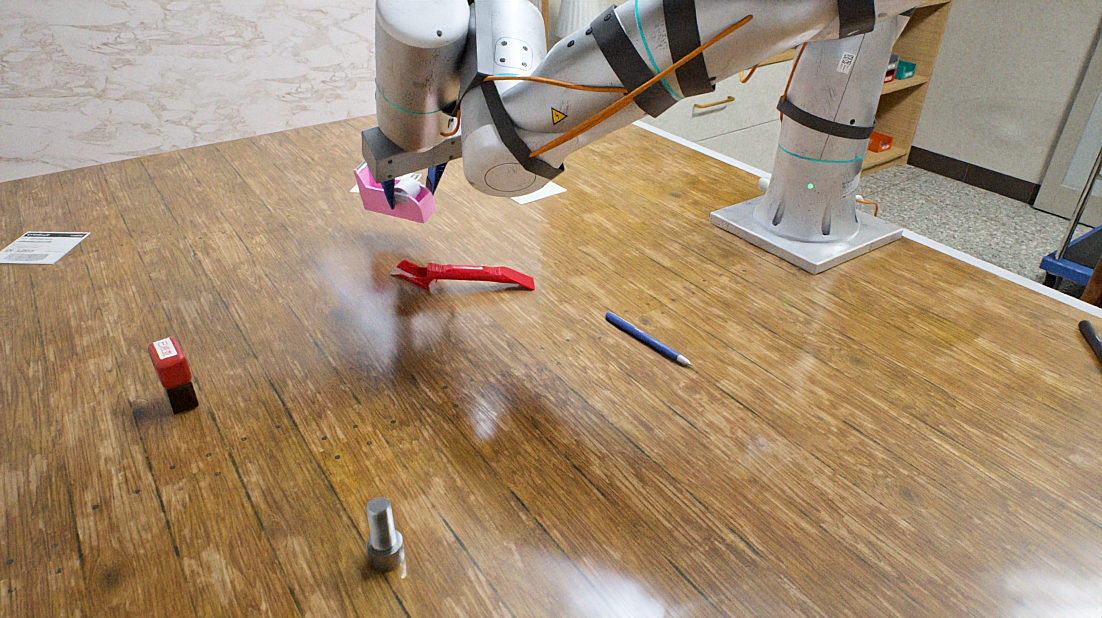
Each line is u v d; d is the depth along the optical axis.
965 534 0.653
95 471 0.715
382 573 0.616
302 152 1.453
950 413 0.792
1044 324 0.940
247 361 0.867
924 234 3.071
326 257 1.085
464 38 0.779
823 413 0.791
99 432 0.762
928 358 0.877
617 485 0.702
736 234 1.147
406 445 0.747
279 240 1.131
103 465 0.722
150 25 1.342
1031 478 0.711
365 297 0.990
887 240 1.120
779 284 1.023
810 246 1.080
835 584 0.608
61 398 0.809
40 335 0.912
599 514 0.671
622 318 0.948
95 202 1.248
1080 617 0.583
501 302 0.981
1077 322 0.944
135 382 0.833
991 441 0.755
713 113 2.495
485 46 0.766
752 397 0.814
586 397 0.813
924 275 1.046
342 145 1.487
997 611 0.587
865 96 0.994
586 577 0.613
